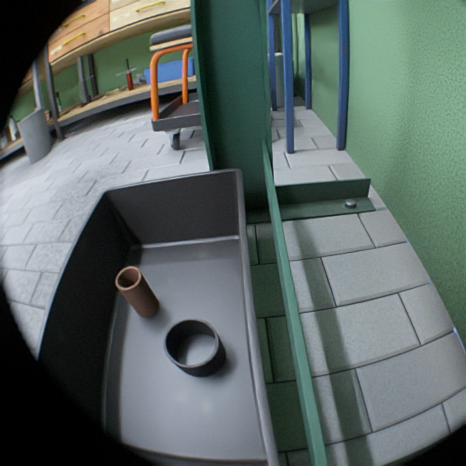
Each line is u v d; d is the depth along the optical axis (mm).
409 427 183
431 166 346
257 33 326
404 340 289
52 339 167
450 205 309
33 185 740
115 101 1163
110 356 262
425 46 280
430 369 244
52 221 523
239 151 445
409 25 296
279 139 818
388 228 470
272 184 321
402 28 318
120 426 175
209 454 170
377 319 322
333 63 706
